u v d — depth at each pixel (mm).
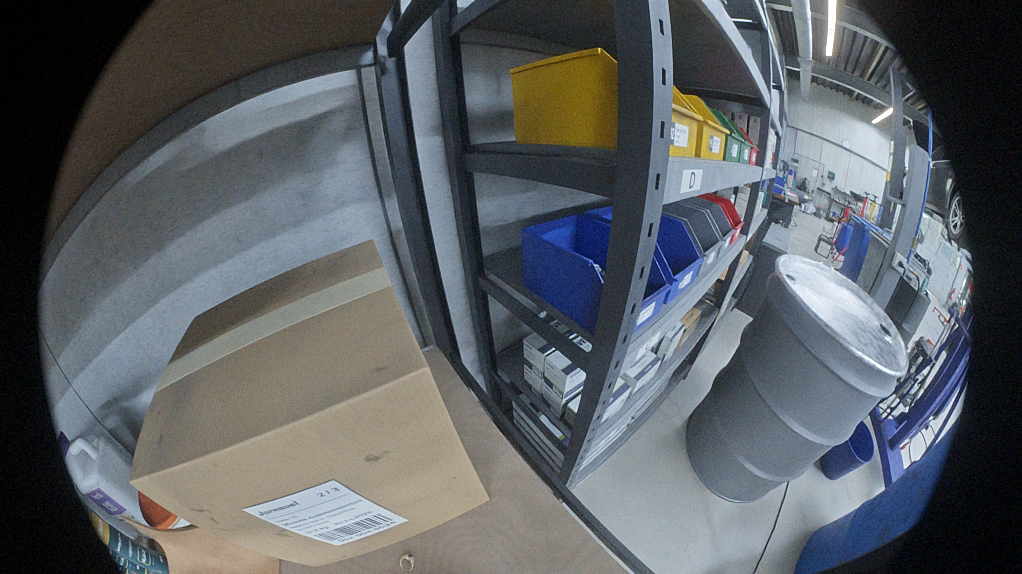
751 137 626
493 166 408
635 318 318
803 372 422
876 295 549
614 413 665
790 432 455
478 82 451
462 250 624
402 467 176
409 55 350
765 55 356
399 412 147
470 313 753
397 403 143
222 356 150
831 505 399
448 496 245
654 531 703
